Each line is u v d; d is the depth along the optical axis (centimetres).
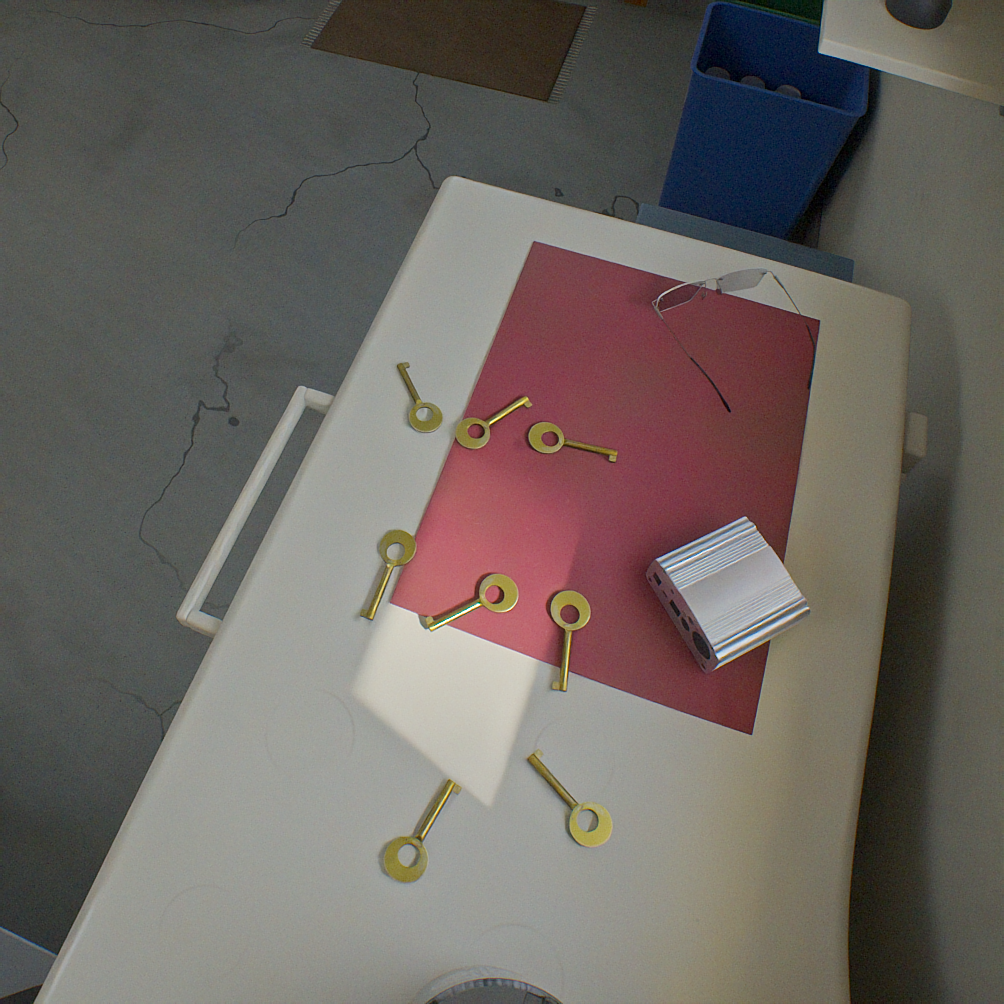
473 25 256.5
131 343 194.7
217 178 223.1
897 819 75.3
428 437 84.6
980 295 95.1
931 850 68.7
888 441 83.7
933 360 104.7
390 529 79.4
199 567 165.5
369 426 85.4
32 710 150.7
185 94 241.7
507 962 60.2
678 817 65.6
